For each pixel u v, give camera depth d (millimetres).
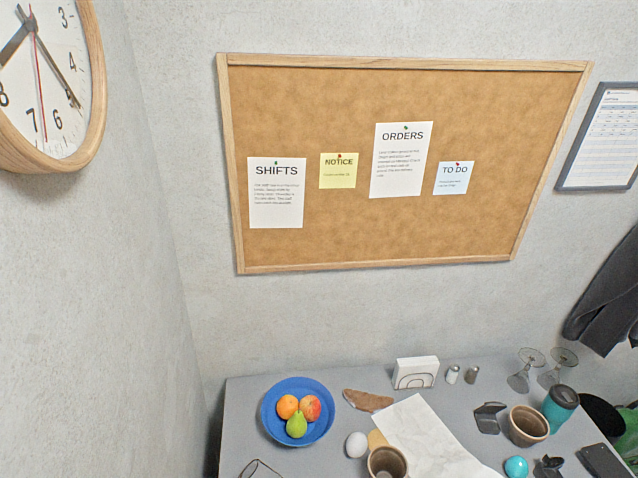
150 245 874
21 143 353
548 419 1253
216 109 904
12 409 399
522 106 989
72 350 518
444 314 1413
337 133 960
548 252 1310
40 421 444
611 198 1217
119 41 740
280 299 1262
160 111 890
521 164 1084
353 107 930
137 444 749
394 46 882
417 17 856
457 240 1206
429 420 1305
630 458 1797
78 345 535
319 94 902
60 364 488
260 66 852
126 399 700
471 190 1109
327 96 907
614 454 1244
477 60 902
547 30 911
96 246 601
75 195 542
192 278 1166
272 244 1118
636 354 1729
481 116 988
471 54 916
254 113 906
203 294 1206
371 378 1433
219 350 1355
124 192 728
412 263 1223
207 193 1019
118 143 709
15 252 411
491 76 935
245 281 1201
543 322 1517
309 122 935
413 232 1165
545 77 956
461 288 1350
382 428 1268
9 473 392
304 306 1295
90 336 570
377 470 1151
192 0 783
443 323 1440
